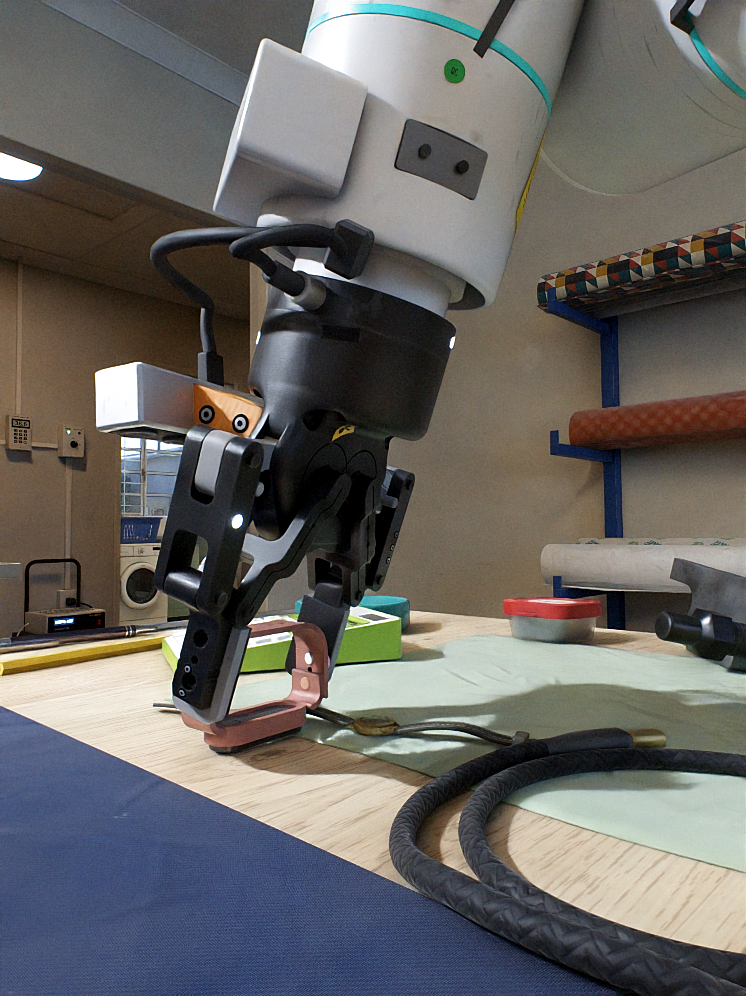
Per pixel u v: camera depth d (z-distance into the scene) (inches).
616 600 84.63
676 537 82.37
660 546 71.34
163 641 19.96
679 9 8.76
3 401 164.36
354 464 11.67
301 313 10.22
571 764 9.94
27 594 163.66
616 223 88.53
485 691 15.23
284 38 96.98
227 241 9.75
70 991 5.05
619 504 85.57
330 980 5.13
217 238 9.77
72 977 5.20
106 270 181.06
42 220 152.80
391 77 9.37
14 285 167.25
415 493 108.52
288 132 8.96
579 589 78.13
